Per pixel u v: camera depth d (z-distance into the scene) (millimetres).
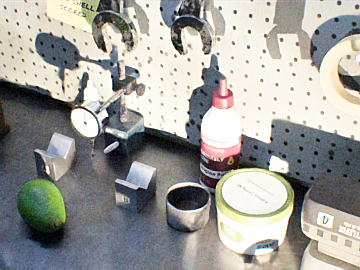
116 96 1140
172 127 1227
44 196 1048
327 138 1076
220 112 1068
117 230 1081
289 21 1001
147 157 1228
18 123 1309
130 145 1217
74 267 1019
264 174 1065
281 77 1059
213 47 1028
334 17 963
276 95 1081
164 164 1212
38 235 1072
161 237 1069
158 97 1206
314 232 960
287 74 1050
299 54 1022
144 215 1109
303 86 1048
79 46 1235
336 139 1069
